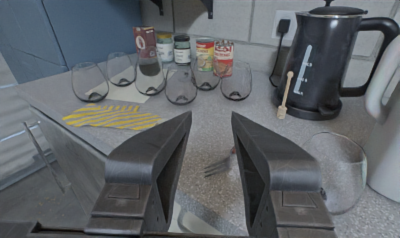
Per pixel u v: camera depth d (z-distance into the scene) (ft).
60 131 1.929
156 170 0.257
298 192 0.236
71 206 4.451
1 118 4.518
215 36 2.750
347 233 0.851
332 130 1.477
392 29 1.272
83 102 1.870
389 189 0.959
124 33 3.156
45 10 2.288
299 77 1.531
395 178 0.925
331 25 1.310
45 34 2.423
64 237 0.205
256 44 2.492
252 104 1.821
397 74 1.858
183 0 2.790
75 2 2.489
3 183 4.848
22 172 5.100
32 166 5.244
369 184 1.037
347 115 1.654
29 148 5.081
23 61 3.393
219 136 1.422
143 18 3.375
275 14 2.208
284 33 2.235
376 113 1.009
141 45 2.922
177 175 0.382
